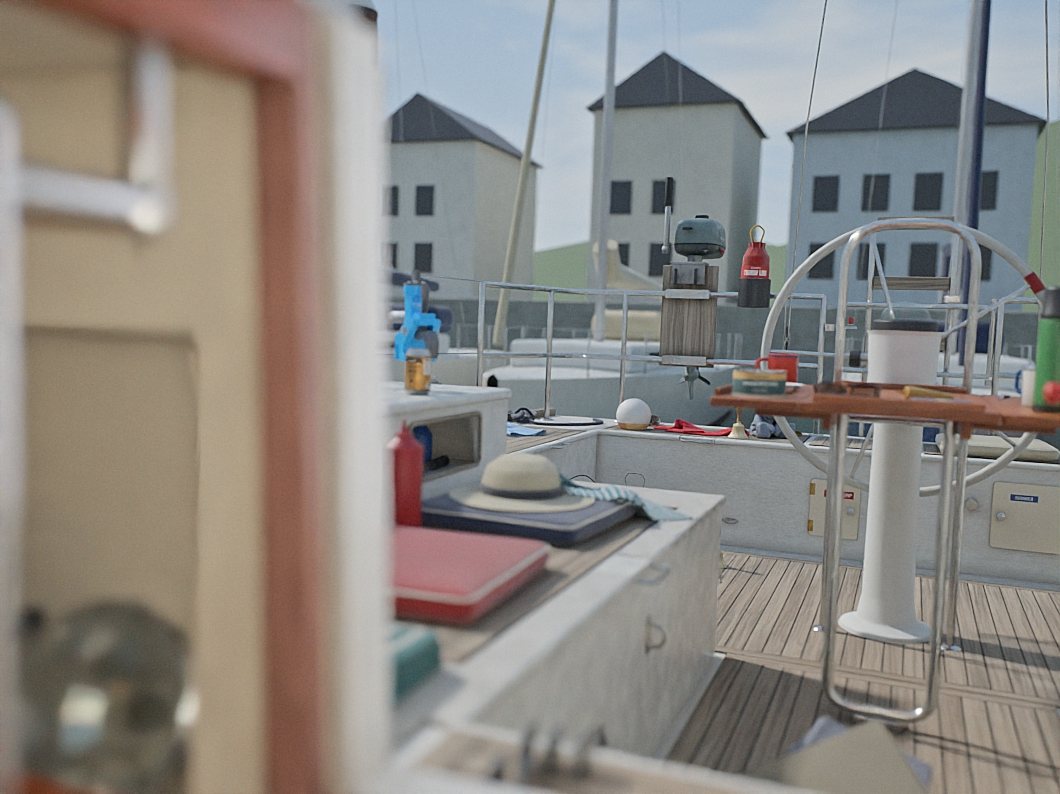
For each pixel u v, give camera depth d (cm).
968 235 263.2
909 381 272.9
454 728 103.5
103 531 101.5
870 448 372.8
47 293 79.7
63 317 79.2
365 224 74.7
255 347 72.4
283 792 71.4
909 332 271.0
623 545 194.2
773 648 265.3
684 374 446.0
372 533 76.6
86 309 78.2
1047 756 203.8
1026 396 218.2
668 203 441.4
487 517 195.2
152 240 75.4
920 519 364.7
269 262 69.1
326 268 72.4
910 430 276.6
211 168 72.9
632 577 170.3
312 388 69.4
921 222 267.2
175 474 97.5
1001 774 194.4
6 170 49.5
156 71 59.2
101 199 55.8
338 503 73.3
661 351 441.8
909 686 240.7
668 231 443.0
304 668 70.1
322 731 71.6
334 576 73.8
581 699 149.8
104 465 100.9
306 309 68.5
